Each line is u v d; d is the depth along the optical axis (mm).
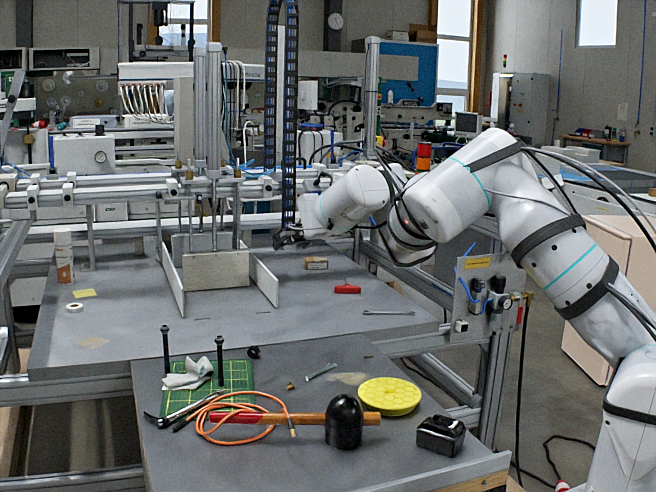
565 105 10292
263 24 10566
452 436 1151
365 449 1189
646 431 656
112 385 1561
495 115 11288
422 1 11566
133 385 1469
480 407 2071
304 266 2418
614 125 9241
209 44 1901
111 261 2403
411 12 11539
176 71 3605
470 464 1078
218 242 2376
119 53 6700
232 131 4189
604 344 766
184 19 10043
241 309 1935
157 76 3600
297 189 2192
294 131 2090
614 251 2805
